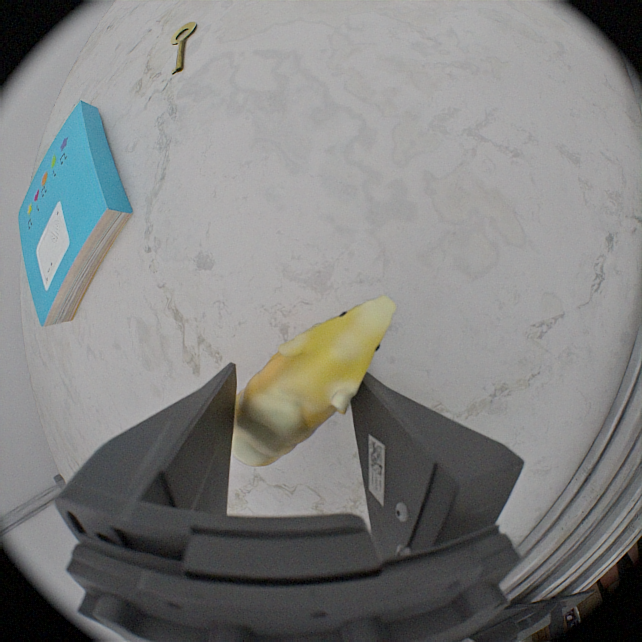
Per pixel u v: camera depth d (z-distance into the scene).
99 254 0.197
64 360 0.267
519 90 0.102
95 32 0.196
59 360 0.274
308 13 0.123
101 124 0.182
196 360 0.188
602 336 0.111
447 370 0.142
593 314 0.112
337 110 0.135
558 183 0.108
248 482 0.195
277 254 0.158
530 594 0.122
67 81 0.224
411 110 0.124
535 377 0.128
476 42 0.100
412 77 0.119
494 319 0.131
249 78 0.145
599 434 0.114
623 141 0.081
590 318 0.113
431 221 0.133
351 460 0.167
